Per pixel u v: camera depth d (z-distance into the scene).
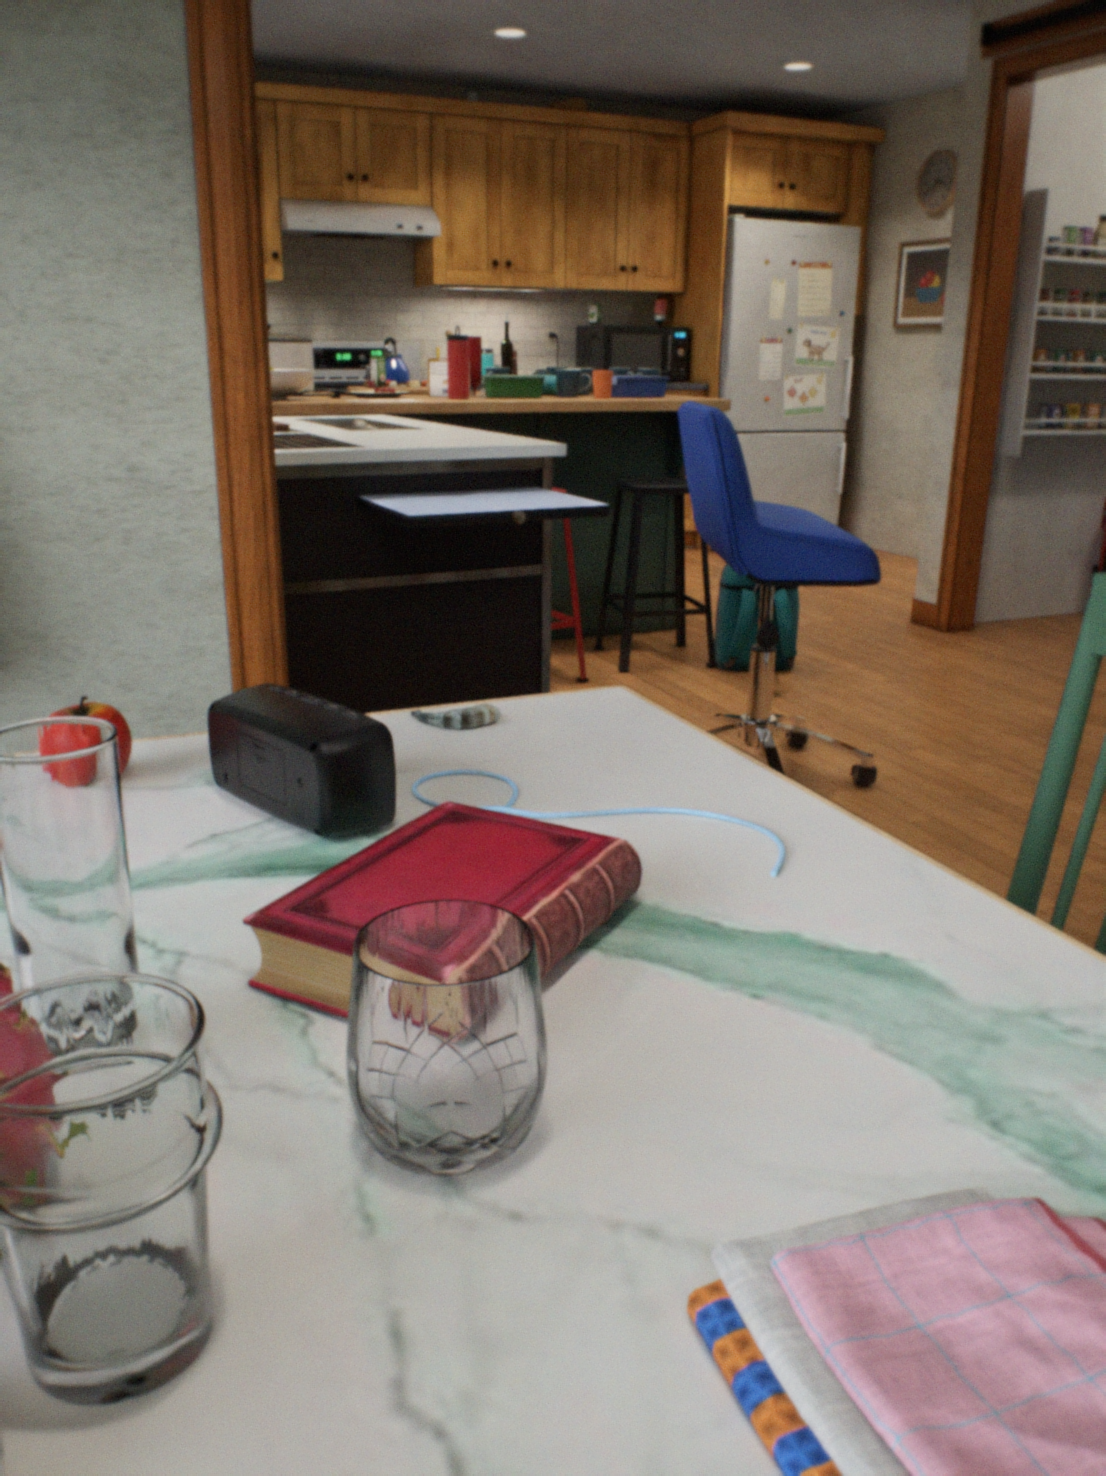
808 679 4.059
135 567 1.429
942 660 4.335
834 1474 0.338
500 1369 0.387
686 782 0.923
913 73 5.576
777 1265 0.402
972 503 4.627
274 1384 0.379
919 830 2.780
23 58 1.227
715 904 0.720
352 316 6.149
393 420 2.754
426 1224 0.452
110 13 1.247
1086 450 4.934
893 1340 0.377
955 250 4.480
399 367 6.025
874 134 6.267
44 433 1.345
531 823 0.725
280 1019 0.591
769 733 3.005
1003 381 4.650
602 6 4.580
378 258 6.115
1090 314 4.616
